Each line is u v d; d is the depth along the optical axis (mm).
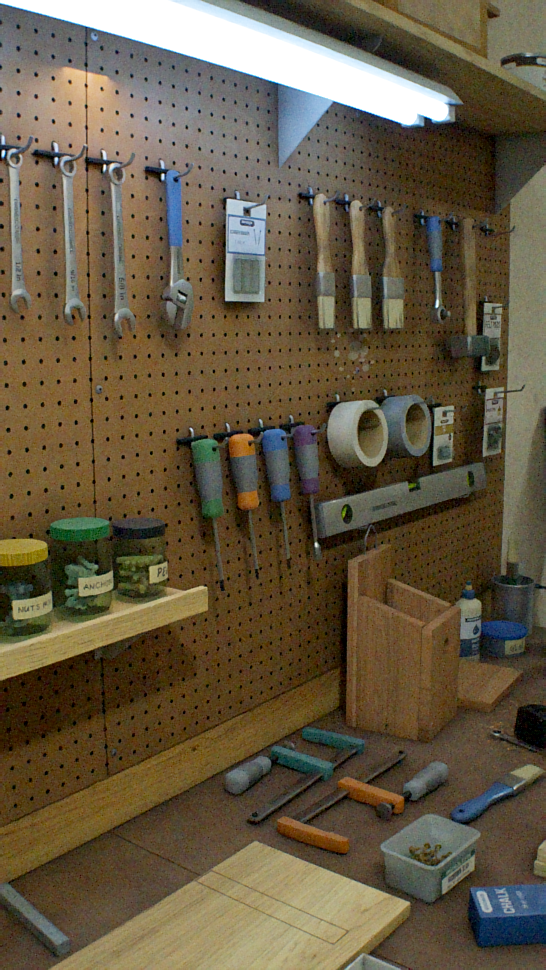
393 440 1643
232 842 1239
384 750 1517
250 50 1075
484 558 2104
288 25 1105
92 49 1105
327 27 1240
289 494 1418
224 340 1349
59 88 1074
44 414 1110
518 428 2259
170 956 967
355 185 1570
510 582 2075
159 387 1257
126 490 1227
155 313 1237
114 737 1250
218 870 1137
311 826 1240
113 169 1125
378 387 1684
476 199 1919
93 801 1235
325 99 1338
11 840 1129
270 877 1122
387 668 1561
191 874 1161
